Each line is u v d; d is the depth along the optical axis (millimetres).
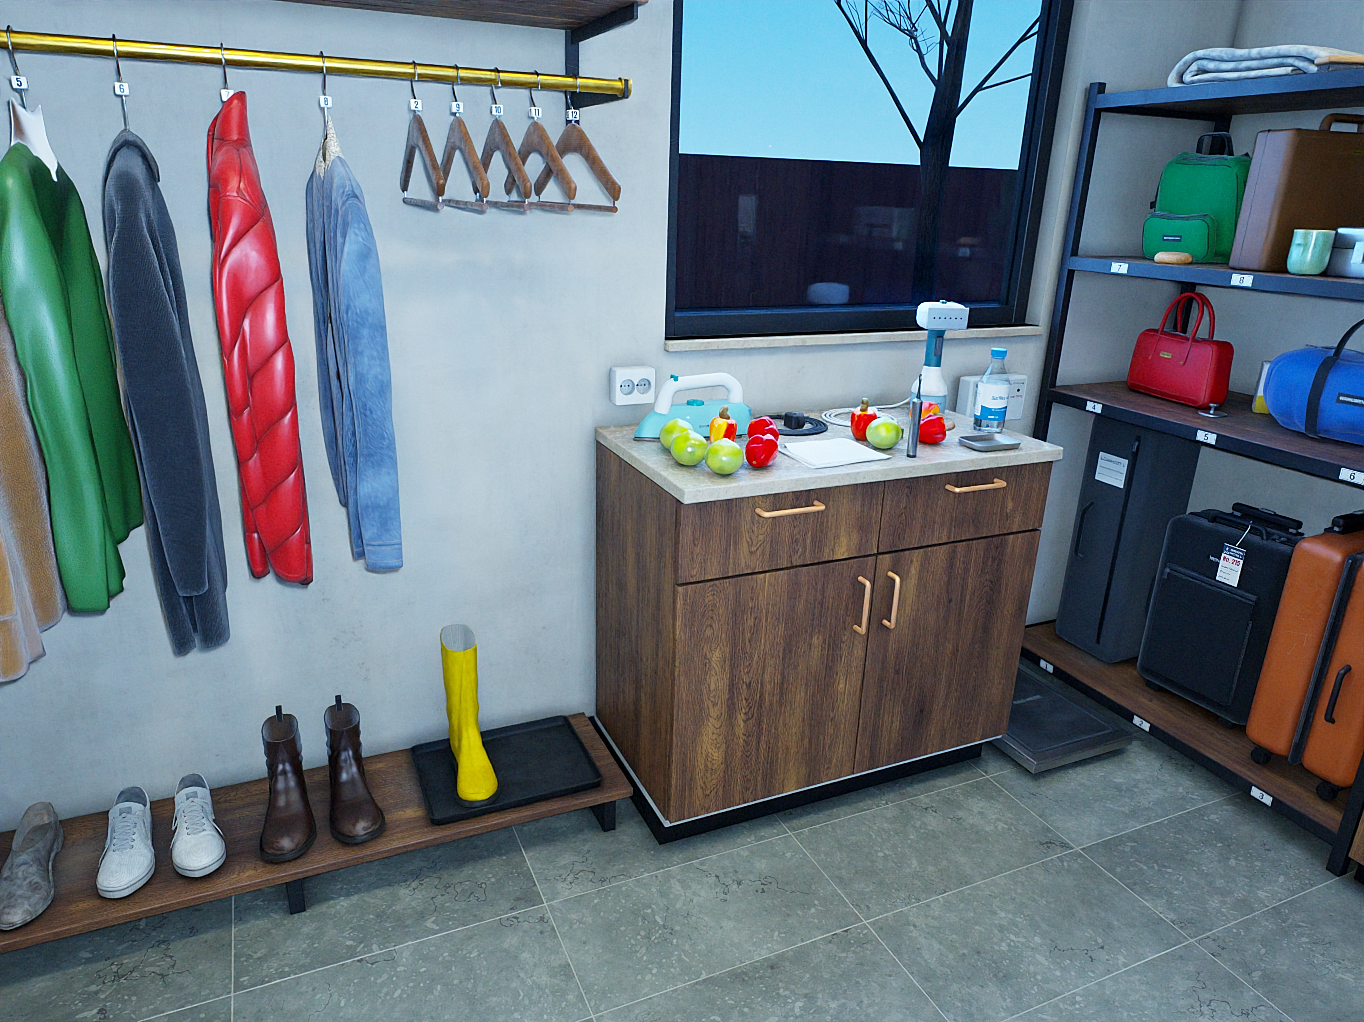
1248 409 2507
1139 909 1977
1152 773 2452
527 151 1690
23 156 1246
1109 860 2122
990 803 2310
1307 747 2177
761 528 1880
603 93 1767
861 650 2103
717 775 2042
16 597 1428
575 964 1793
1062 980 1790
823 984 1765
